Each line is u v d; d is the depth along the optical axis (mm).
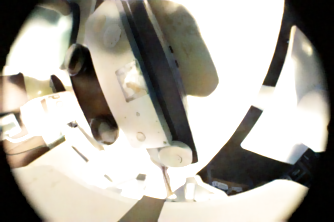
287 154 140
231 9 57
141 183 66
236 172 1144
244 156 1018
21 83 97
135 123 54
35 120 67
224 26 68
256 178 1079
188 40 85
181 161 57
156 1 74
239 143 983
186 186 68
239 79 83
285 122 126
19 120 106
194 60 91
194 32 80
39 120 73
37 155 174
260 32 56
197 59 89
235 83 86
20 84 94
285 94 112
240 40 68
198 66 92
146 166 173
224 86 91
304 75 77
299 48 65
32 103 66
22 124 117
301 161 632
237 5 53
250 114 838
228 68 83
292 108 111
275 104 127
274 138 146
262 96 253
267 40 56
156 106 51
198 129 116
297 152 124
